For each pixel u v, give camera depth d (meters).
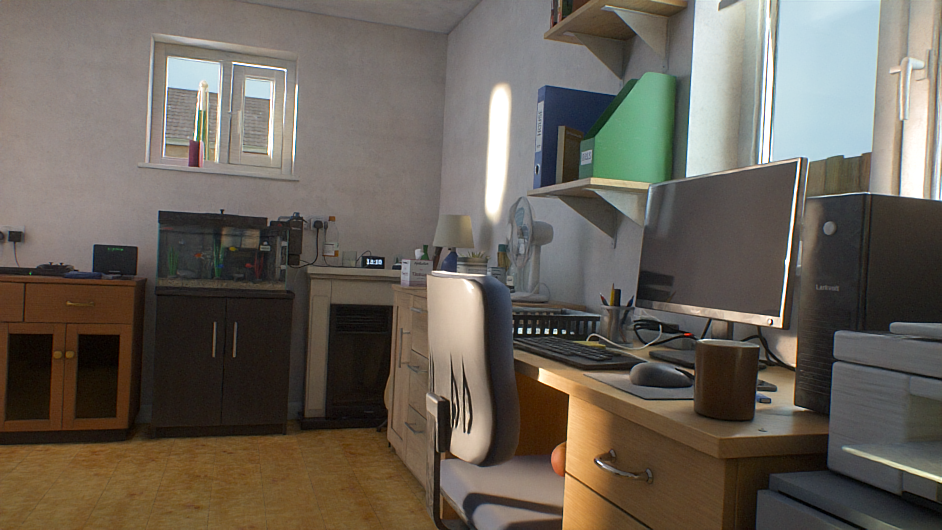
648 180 1.843
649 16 1.915
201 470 2.853
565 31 2.083
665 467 0.907
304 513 2.437
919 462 0.625
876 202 0.877
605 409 1.017
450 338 1.377
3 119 3.342
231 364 3.365
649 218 1.627
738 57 1.870
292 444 3.307
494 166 3.208
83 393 3.461
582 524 1.111
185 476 2.768
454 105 3.859
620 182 1.799
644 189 1.825
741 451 0.789
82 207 3.460
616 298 1.628
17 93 3.358
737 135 1.875
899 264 0.892
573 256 2.417
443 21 3.813
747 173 1.301
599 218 2.140
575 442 1.145
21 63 3.360
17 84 3.357
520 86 2.949
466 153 3.615
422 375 2.710
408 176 3.990
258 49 3.744
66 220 3.439
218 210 3.665
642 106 1.831
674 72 1.897
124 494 2.535
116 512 2.361
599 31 2.070
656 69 1.980
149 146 3.682
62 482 2.628
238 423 3.383
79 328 3.099
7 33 3.338
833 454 0.785
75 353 3.096
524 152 2.876
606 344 1.617
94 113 3.467
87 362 3.298
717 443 0.781
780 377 1.270
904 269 0.895
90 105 3.460
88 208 3.469
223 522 2.321
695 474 0.849
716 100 1.851
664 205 1.570
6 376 3.014
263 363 3.413
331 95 3.838
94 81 3.463
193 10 3.601
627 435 0.997
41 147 3.396
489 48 3.346
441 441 1.409
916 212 0.899
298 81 3.779
